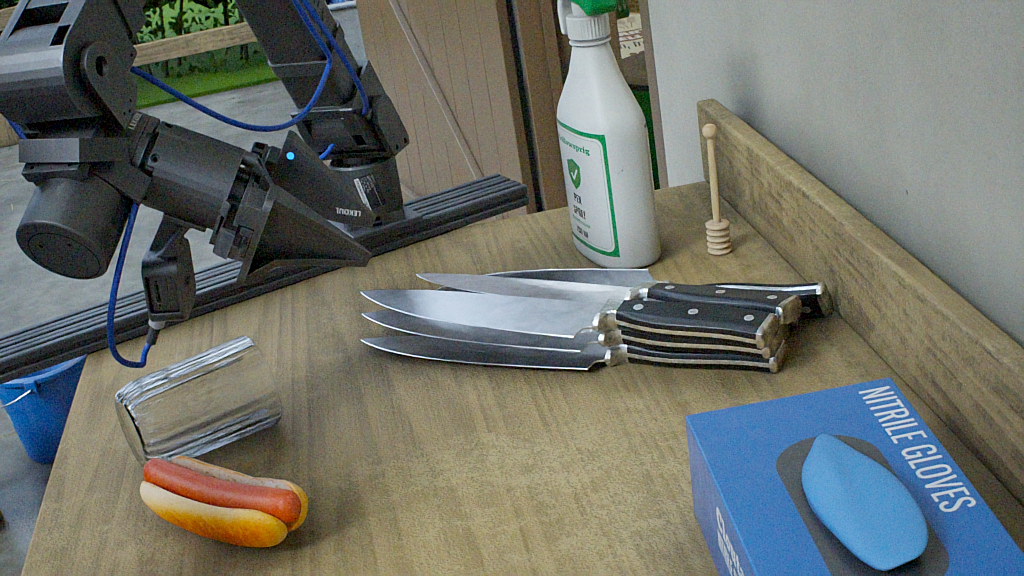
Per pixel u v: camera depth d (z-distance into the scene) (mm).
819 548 583
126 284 3800
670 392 877
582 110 1042
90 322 1093
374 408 918
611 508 759
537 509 770
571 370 928
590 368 927
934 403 791
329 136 1134
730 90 1239
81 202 769
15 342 1078
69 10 753
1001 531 569
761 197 1076
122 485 865
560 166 2712
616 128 1026
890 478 599
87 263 788
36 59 741
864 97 909
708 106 1198
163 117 5704
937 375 778
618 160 1035
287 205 796
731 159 1142
